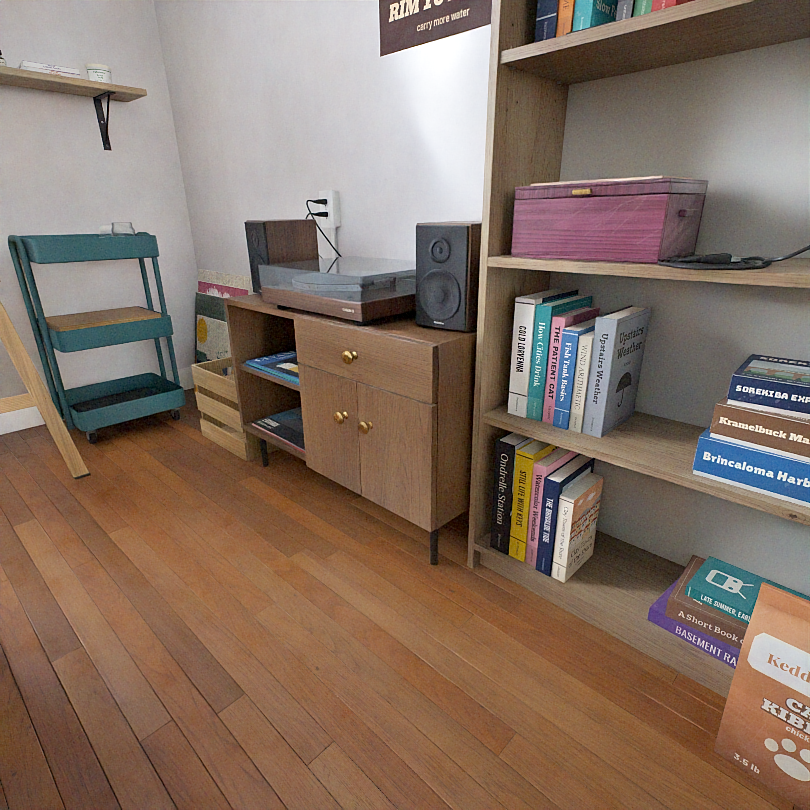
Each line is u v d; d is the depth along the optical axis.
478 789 0.824
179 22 2.099
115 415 2.040
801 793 0.793
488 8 1.208
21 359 1.669
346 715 0.943
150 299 2.251
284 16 1.678
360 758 0.871
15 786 0.845
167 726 0.931
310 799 0.814
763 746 0.813
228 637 1.117
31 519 1.561
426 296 1.162
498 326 1.130
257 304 1.528
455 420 1.167
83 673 1.041
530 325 1.077
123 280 2.350
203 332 2.441
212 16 1.940
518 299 1.080
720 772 0.850
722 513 1.112
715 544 1.140
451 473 1.208
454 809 0.798
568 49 0.851
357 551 1.389
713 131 0.949
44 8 1.955
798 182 0.888
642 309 1.063
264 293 1.439
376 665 1.044
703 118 0.954
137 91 2.047
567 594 1.128
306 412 1.447
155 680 1.021
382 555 1.371
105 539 1.458
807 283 0.706
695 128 0.966
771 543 1.063
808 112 0.858
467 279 1.096
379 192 1.593
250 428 1.759
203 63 2.061
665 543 1.218
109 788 0.837
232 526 1.507
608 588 1.133
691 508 1.154
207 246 2.438
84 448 2.019
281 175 1.907
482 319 1.089
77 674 1.039
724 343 1.024
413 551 1.385
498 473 1.192
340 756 0.875
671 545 1.209
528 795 0.816
